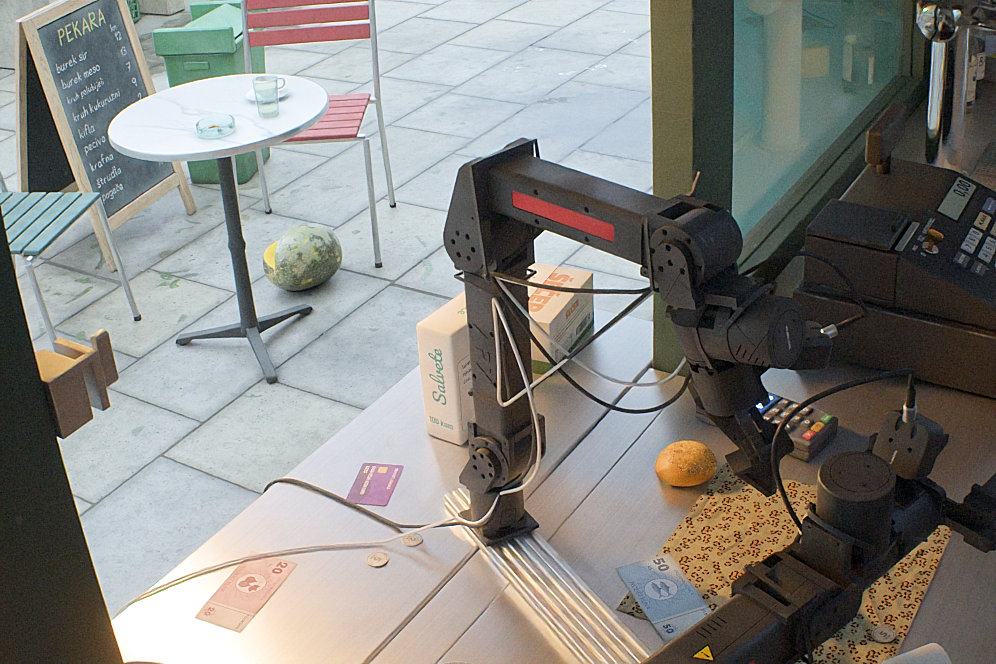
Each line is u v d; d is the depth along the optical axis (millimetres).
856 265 1738
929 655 1221
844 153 2344
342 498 1605
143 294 4119
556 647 1364
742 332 1111
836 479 989
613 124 5146
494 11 6651
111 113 4279
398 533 1548
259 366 3686
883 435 1031
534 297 1854
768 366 1116
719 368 1176
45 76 3993
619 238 1173
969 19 2116
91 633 892
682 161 1663
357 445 1713
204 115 3406
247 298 3697
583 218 1195
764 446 1152
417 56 6057
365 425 1753
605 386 1802
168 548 2987
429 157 4951
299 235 3974
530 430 1429
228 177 3514
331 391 3550
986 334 1665
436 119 5304
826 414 1650
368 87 5712
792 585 979
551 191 1209
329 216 4540
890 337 1745
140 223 4607
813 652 1324
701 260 1111
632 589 1434
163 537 3024
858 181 1909
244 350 3769
